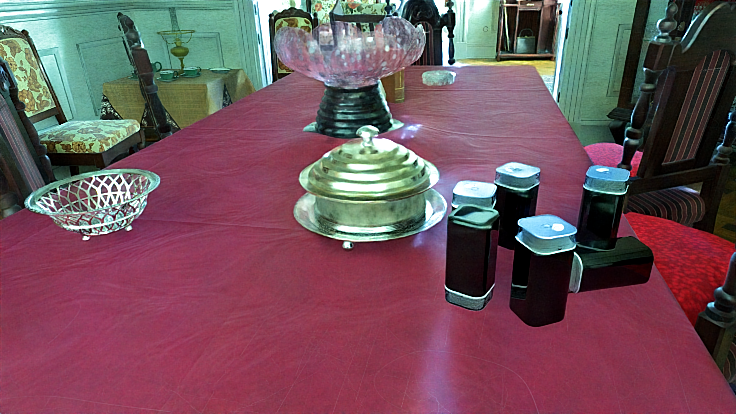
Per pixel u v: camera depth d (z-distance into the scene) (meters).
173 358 0.552
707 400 0.475
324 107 1.282
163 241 0.806
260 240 0.798
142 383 0.519
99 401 0.499
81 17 3.211
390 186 0.725
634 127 1.407
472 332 0.575
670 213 1.622
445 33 11.240
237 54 3.722
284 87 1.965
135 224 0.867
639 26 2.904
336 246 0.772
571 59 3.340
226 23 3.641
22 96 2.571
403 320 0.599
